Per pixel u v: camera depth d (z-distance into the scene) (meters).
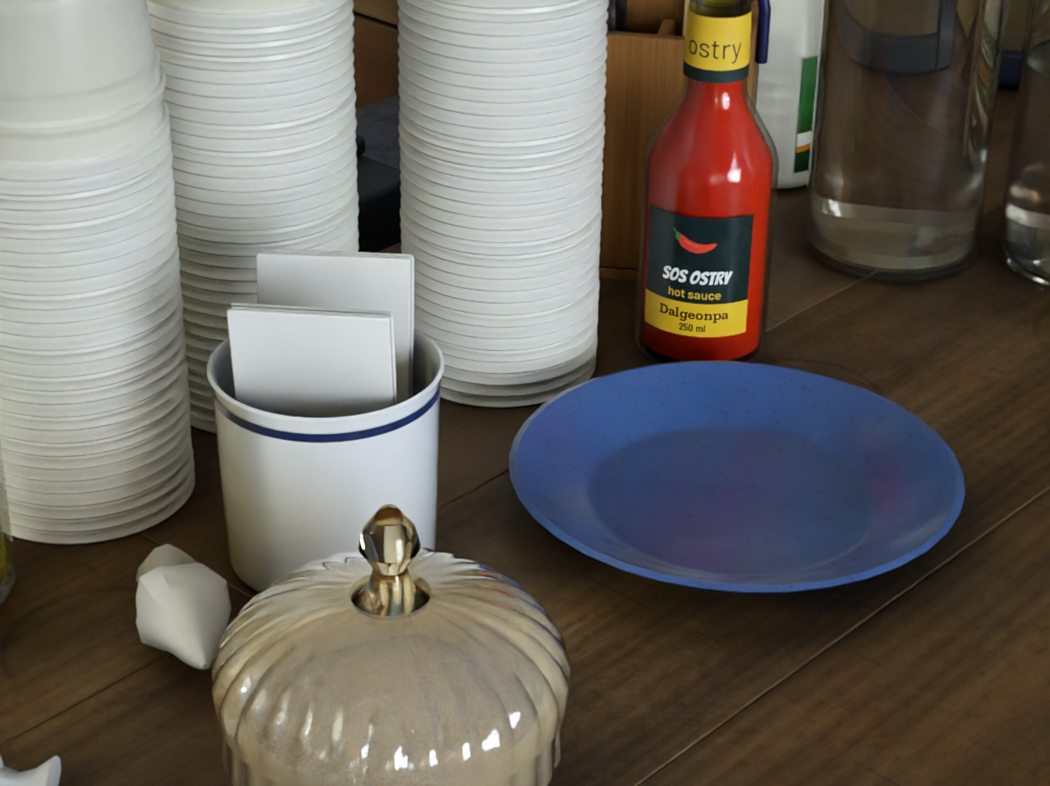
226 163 0.825
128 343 0.784
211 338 0.864
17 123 0.733
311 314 0.729
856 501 0.835
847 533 0.814
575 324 0.912
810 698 0.733
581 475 0.844
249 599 0.781
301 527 0.754
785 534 0.813
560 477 0.835
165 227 0.783
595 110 0.877
